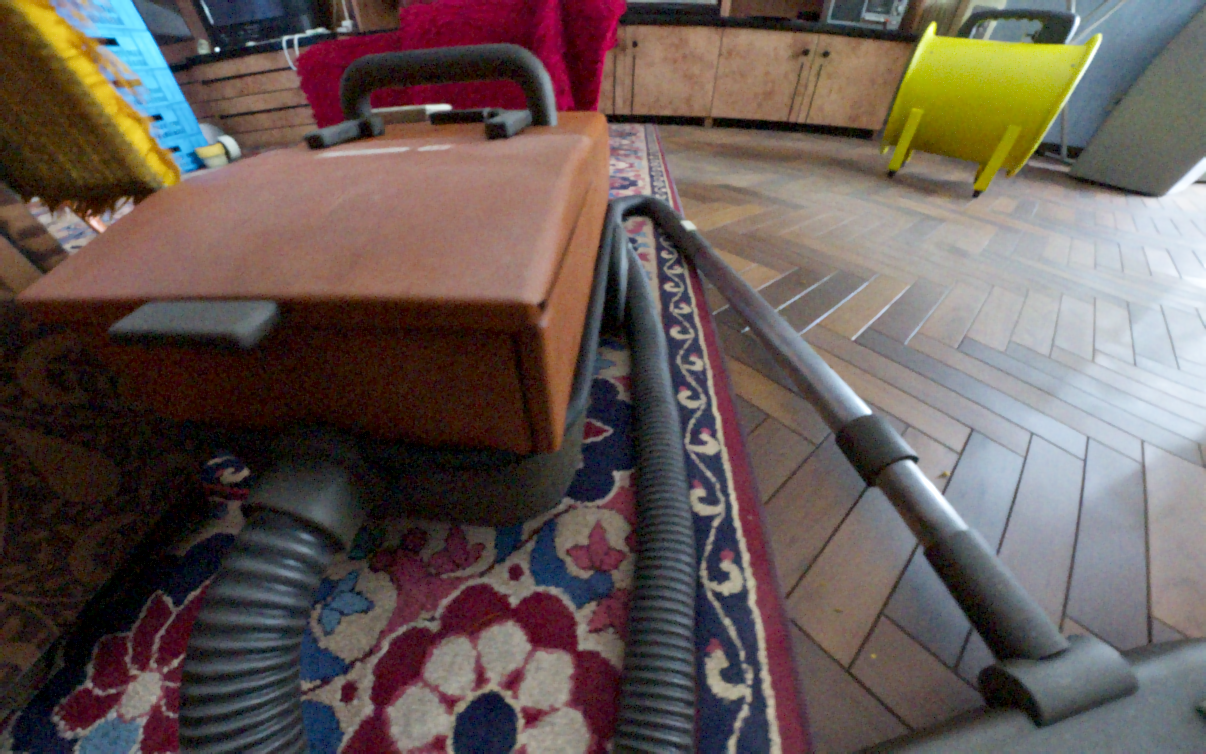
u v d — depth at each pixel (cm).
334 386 14.4
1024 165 155.6
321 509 14.6
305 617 13.8
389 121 29.7
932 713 18.8
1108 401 37.1
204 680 10.6
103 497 19.2
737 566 25.1
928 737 15.5
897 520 27.8
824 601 23.8
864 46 147.2
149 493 21.8
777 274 58.4
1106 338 46.7
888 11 138.7
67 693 18.5
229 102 168.3
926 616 22.7
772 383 39.5
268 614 12.3
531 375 13.2
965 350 44.0
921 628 22.2
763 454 32.8
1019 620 17.6
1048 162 171.0
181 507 26.7
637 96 173.3
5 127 14.0
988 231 78.5
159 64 126.8
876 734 18.4
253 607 12.1
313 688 19.8
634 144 139.0
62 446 17.3
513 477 18.5
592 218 24.7
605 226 35.9
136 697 18.7
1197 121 108.8
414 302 10.6
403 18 114.4
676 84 168.0
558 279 14.0
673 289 53.3
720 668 20.8
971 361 42.4
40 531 16.4
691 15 147.8
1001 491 29.2
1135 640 20.4
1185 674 15.7
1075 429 34.1
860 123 168.7
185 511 27.0
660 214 69.0
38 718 17.6
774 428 34.9
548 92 23.7
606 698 19.9
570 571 25.1
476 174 14.7
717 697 19.7
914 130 100.7
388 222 12.9
